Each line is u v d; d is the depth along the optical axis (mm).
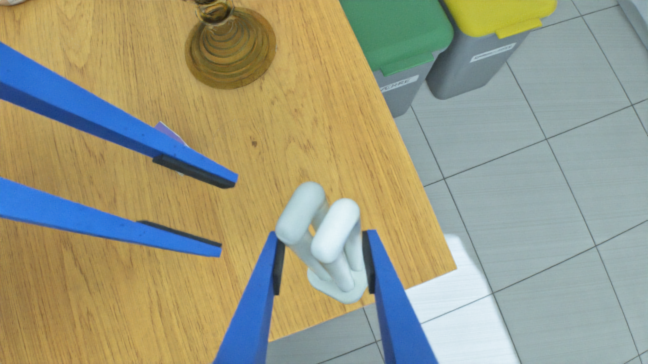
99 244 554
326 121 582
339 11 618
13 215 126
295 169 569
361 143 574
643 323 1210
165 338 526
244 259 546
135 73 605
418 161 1337
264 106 589
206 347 523
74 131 589
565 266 1256
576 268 1254
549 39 1420
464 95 1381
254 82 597
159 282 542
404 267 539
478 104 1373
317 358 1220
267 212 558
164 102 594
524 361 1201
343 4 962
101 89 602
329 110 585
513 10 953
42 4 639
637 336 1202
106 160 578
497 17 950
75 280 544
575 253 1264
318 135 578
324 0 623
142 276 544
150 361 521
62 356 523
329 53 604
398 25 947
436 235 546
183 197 564
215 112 589
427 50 949
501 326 1226
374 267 162
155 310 534
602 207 1291
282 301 534
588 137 1342
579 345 1205
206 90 596
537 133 1349
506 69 1399
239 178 568
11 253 553
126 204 564
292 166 570
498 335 1221
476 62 1151
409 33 942
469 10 953
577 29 1428
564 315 1225
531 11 956
